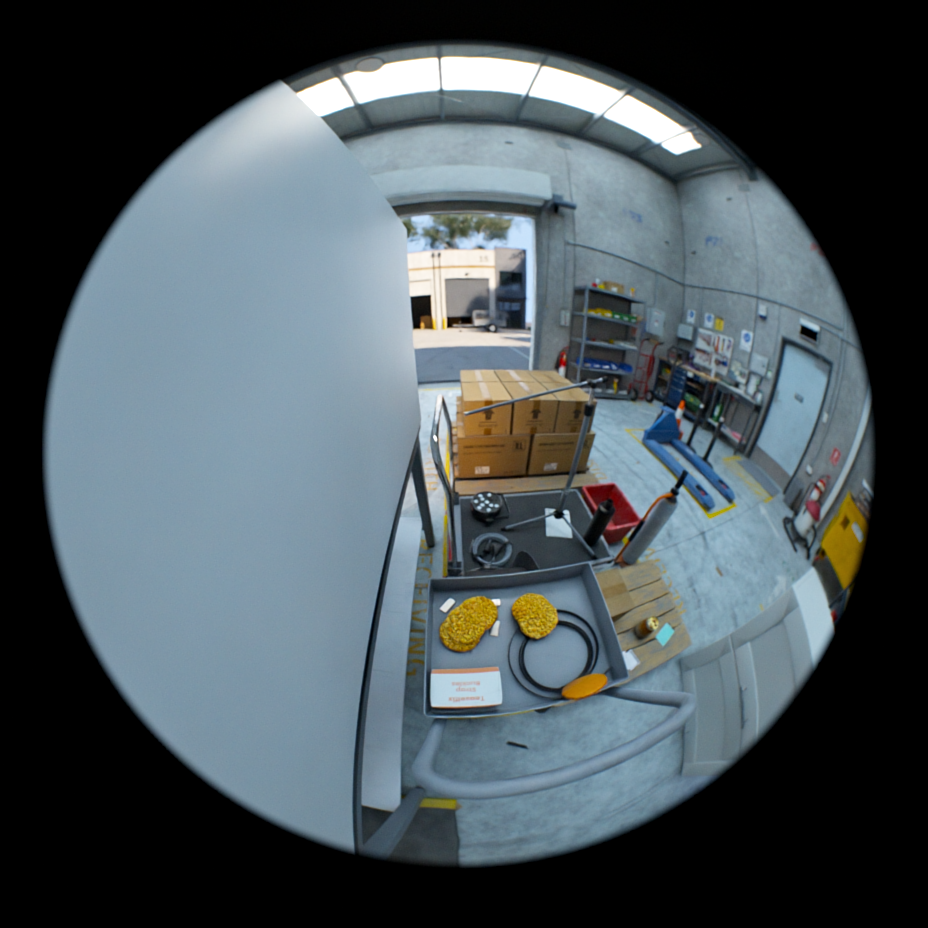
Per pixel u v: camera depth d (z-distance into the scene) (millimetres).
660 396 3548
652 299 2778
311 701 116
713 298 1893
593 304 2994
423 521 1231
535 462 1673
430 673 295
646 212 1759
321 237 172
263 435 150
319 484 236
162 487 56
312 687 130
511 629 367
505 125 1067
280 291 141
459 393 3698
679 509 1407
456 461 1924
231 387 111
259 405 143
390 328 503
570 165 1505
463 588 447
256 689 69
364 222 266
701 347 2568
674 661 535
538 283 2824
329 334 244
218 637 65
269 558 141
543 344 3428
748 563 754
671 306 2774
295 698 100
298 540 186
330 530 249
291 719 79
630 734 307
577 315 3125
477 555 1068
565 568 424
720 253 1227
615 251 2396
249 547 122
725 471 1706
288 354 174
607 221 2085
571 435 1558
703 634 569
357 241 263
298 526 189
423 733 491
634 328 3146
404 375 664
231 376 110
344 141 1074
